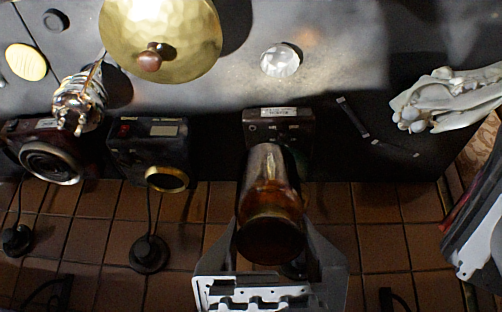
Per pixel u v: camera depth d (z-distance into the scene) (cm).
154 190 66.6
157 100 47.5
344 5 33.3
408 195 63.2
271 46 37.9
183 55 29.9
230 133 54.0
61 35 36.9
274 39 37.8
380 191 64.2
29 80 43.5
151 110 49.5
